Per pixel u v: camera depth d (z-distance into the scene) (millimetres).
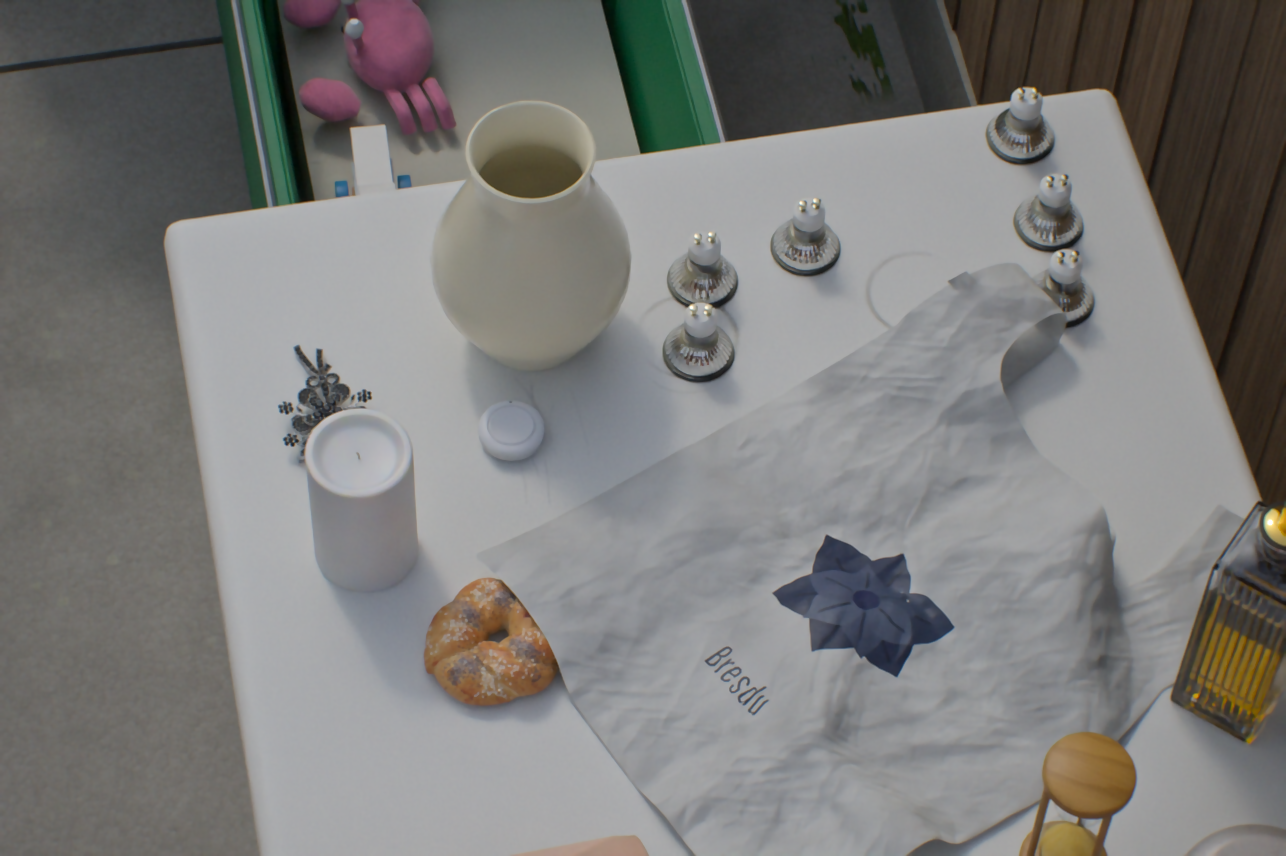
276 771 2087
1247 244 2445
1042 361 2279
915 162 2373
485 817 2073
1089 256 2330
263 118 2945
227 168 3293
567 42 3196
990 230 2340
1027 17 2951
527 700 2120
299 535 2185
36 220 3251
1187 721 2124
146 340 3174
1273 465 2470
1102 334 2293
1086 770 1961
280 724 2106
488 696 2106
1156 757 2109
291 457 2219
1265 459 2487
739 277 2312
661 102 3080
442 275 2192
